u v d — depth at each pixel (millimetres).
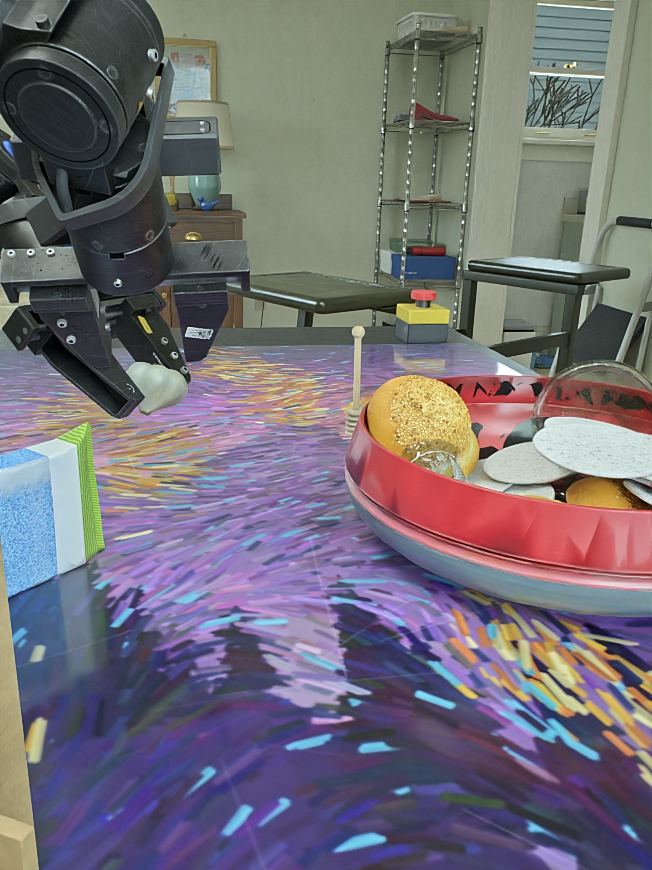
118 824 304
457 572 427
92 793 319
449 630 442
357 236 4712
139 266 442
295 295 1697
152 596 467
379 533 473
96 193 389
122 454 699
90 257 435
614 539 389
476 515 412
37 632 428
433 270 4289
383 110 4440
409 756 344
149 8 366
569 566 395
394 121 4373
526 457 561
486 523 409
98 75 333
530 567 402
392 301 1768
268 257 4650
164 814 310
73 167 372
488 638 435
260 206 4545
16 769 240
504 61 3787
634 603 398
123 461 683
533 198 4848
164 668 400
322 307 1640
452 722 367
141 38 358
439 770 337
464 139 4262
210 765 336
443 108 4566
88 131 349
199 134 469
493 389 655
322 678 396
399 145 4586
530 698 386
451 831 306
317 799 319
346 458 527
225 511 588
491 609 465
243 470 670
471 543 414
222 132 4040
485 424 661
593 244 2961
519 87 3841
